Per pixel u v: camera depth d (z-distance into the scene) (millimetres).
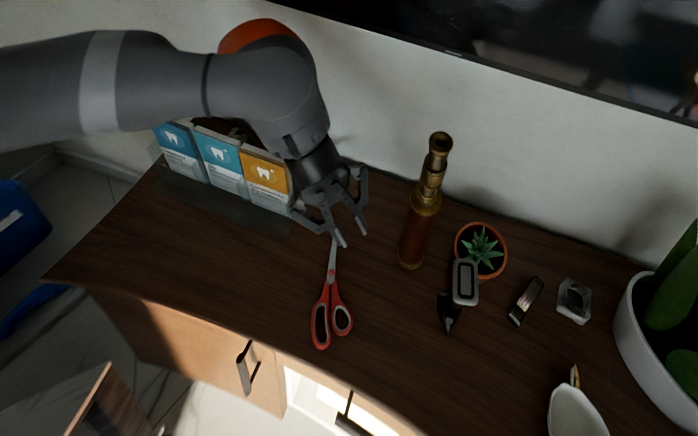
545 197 916
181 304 787
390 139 962
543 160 847
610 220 898
